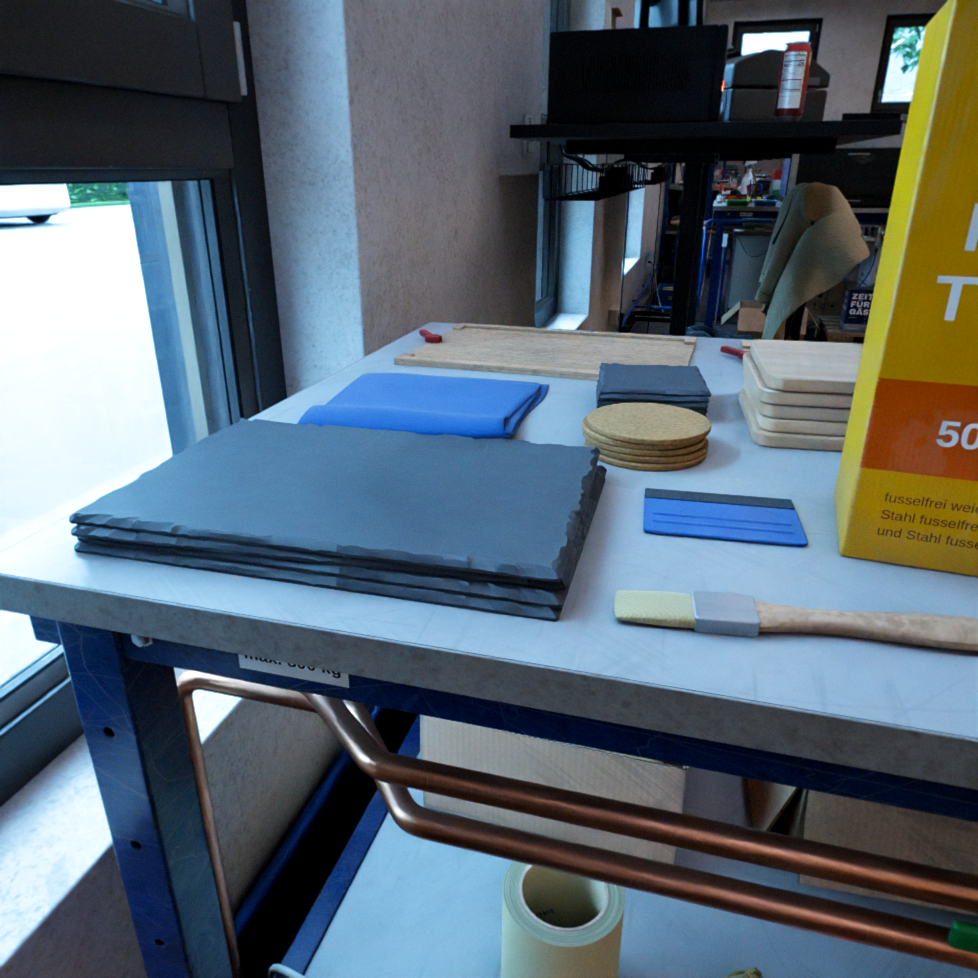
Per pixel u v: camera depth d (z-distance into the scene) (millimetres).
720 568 448
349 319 1117
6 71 654
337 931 828
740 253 5826
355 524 447
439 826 475
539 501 478
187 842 562
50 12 688
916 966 793
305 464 537
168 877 546
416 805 489
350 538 430
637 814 430
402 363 902
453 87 1371
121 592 422
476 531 438
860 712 330
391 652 381
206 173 969
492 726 415
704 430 603
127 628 427
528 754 902
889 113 5115
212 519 453
